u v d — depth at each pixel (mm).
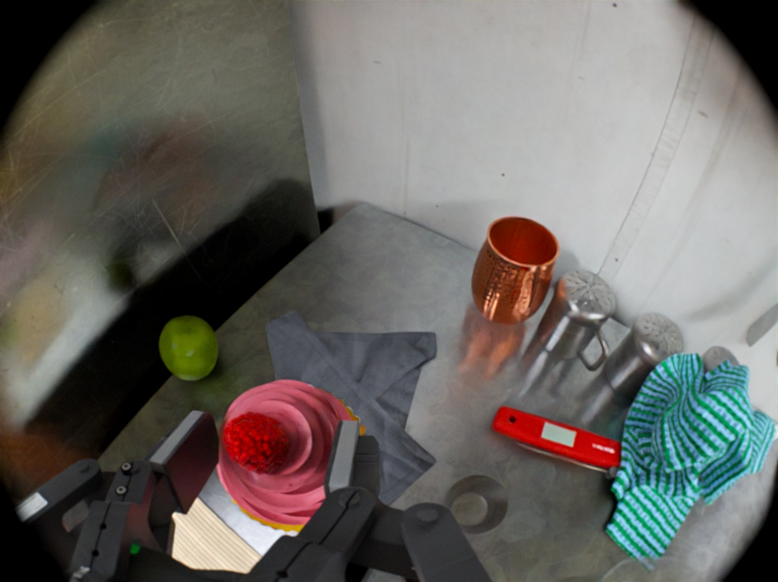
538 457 354
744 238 280
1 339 238
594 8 232
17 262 236
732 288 324
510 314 406
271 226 577
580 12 244
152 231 389
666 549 268
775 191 220
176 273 452
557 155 380
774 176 212
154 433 361
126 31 223
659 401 341
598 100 304
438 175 505
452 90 397
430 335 445
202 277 498
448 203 530
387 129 495
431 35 353
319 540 70
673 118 261
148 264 405
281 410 120
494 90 367
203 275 498
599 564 274
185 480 101
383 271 509
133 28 227
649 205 344
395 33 373
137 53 250
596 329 368
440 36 349
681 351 325
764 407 365
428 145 477
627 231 384
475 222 526
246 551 290
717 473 279
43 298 281
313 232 679
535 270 357
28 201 225
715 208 289
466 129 427
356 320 461
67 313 318
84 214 295
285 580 54
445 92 404
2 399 248
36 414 302
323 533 72
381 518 84
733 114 211
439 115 433
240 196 491
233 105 398
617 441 342
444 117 431
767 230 251
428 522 75
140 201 355
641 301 434
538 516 315
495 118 393
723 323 359
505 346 437
